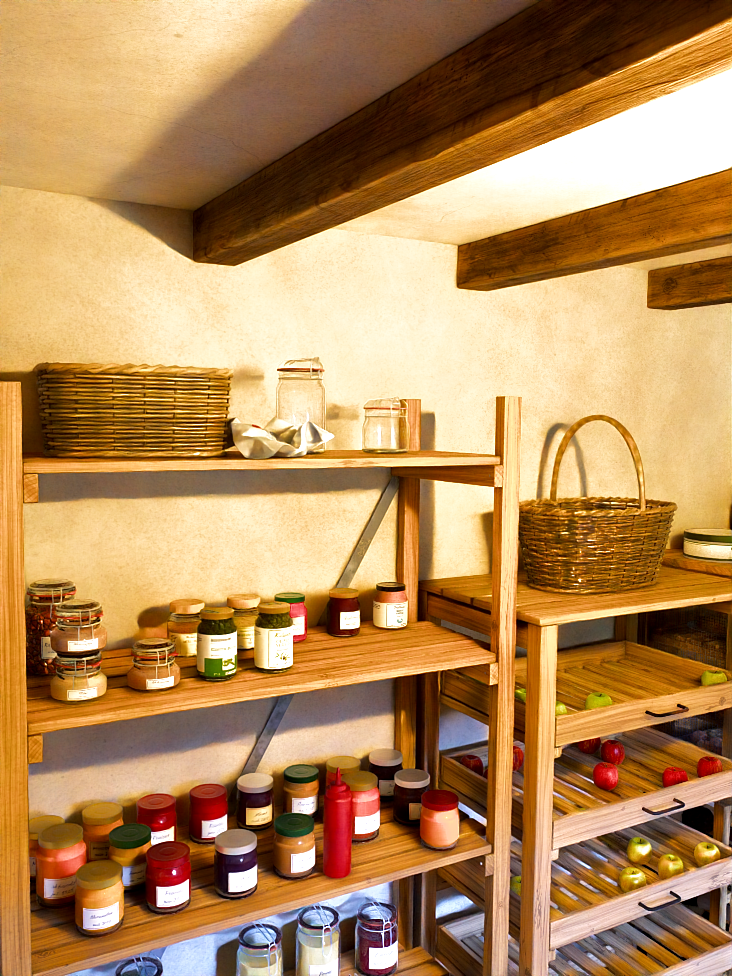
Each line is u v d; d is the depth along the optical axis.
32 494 1.339
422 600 2.160
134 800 1.871
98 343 1.767
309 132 1.333
